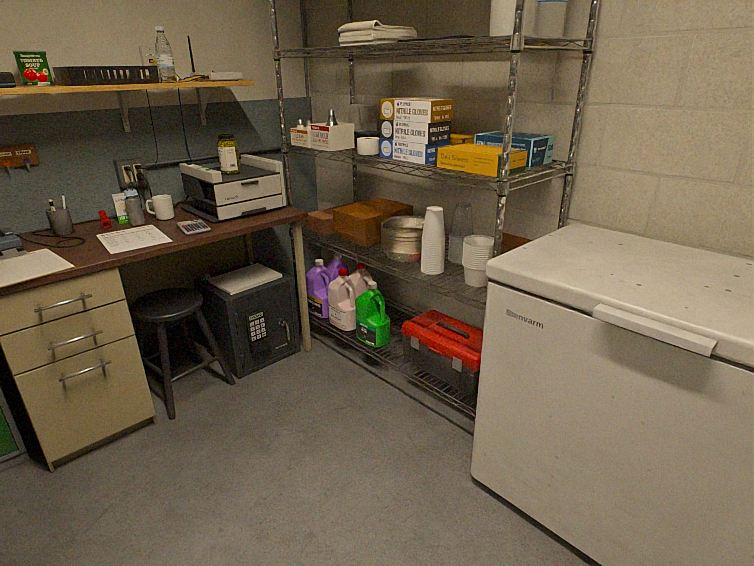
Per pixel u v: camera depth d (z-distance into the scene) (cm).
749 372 95.4
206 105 227.1
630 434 118.3
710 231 147.9
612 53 153.2
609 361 116.6
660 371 108.2
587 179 170.9
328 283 241.1
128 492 168.4
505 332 137.5
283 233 286.0
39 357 161.5
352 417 202.8
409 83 216.7
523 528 153.1
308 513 159.4
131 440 192.1
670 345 105.0
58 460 179.8
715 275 122.7
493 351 143.0
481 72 188.9
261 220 207.5
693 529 113.6
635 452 118.7
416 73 212.2
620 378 115.8
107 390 180.8
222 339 228.7
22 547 149.5
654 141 151.9
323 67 255.9
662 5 140.0
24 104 185.8
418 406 208.7
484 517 157.0
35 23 181.0
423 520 156.3
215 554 146.4
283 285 230.2
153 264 234.3
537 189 186.2
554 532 146.7
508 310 134.4
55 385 167.6
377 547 147.8
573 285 118.5
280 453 184.4
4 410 171.4
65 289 160.8
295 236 223.9
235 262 265.0
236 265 266.0
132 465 179.9
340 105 255.0
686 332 100.7
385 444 188.0
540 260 133.8
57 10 184.2
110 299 171.7
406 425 197.8
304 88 266.8
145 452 185.9
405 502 162.9
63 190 203.1
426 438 190.7
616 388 117.4
